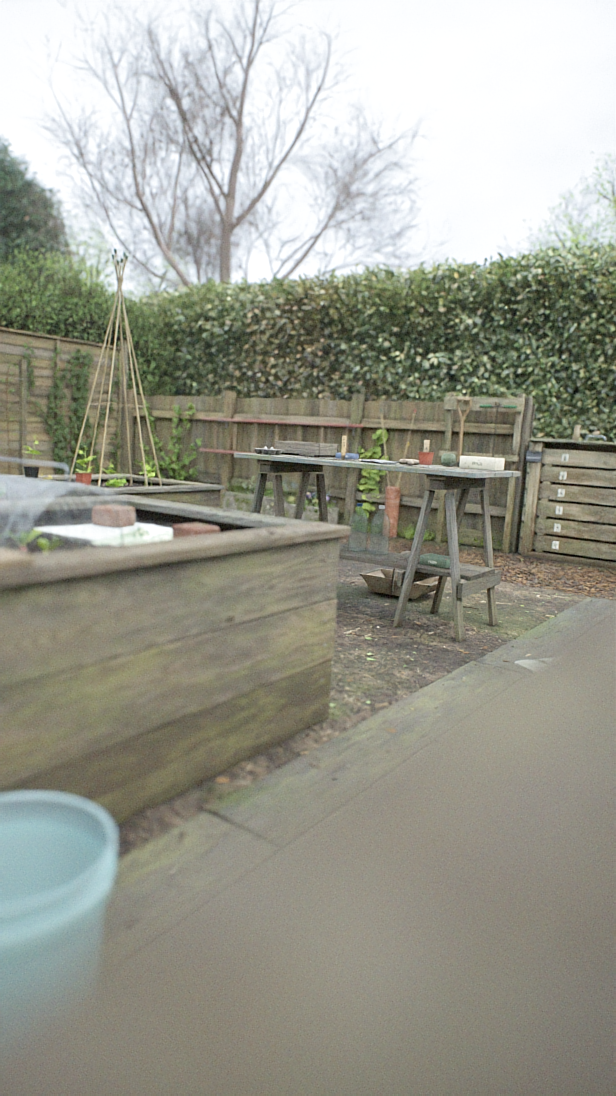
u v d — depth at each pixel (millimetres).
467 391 7691
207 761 1864
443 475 3246
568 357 7332
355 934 154
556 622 3800
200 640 1779
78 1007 131
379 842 189
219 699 1869
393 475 6840
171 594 1679
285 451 4092
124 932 150
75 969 140
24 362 7504
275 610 2019
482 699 300
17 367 7354
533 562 5717
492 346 7710
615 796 222
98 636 1521
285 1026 129
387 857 183
